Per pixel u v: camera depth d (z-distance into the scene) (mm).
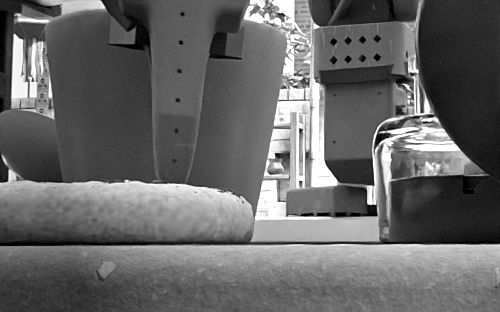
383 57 544
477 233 242
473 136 233
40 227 232
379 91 546
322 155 7183
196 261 195
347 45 551
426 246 192
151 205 238
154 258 197
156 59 338
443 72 236
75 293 197
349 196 562
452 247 190
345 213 560
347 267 188
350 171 553
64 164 439
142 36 355
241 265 192
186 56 340
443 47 238
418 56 237
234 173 437
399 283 185
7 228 232
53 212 233
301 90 7259
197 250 198
